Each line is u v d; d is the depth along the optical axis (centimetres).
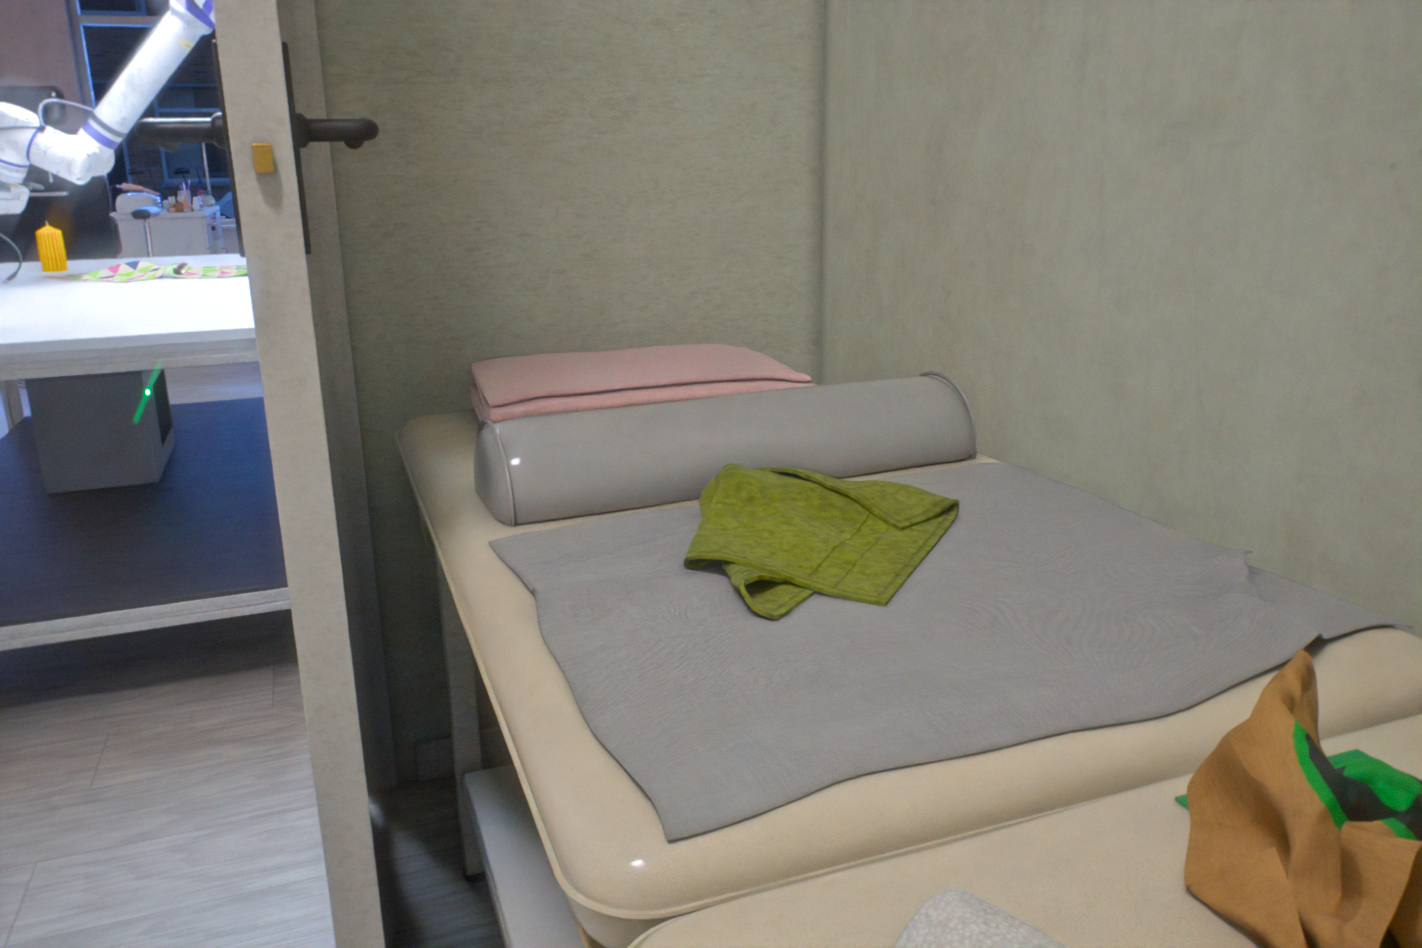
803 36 171.0
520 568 90.8
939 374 126.1
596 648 75.5
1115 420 118.1
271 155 73.0
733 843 55.8
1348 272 89.7
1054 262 124.9
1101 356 119.1
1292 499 97.4
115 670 220.8
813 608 81.8
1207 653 73.1
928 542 94.3
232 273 284.9
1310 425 94.8
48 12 652.4
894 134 155.0
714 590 85.0
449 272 161.1
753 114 171.3
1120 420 117.4
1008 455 137.4
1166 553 91.7
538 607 81.2
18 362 179.3
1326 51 89.4
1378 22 84.9
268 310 76.3
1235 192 99.7
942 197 145.2
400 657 173.4
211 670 220.1
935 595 83.8
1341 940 42.4
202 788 178.1
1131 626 76.6
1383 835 43.2
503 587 88.3
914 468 119.3
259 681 215.0
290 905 149.4
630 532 99.3
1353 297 89.5
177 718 201.0
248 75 72.2
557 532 99.5
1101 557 91.1
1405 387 86.1
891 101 154.8
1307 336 94.1
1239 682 70.2
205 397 485.8
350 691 85.4
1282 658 72.0
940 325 149.1
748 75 169.4
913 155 150.9
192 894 152.0
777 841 56.3
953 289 145.1
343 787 87.2
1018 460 135.6
